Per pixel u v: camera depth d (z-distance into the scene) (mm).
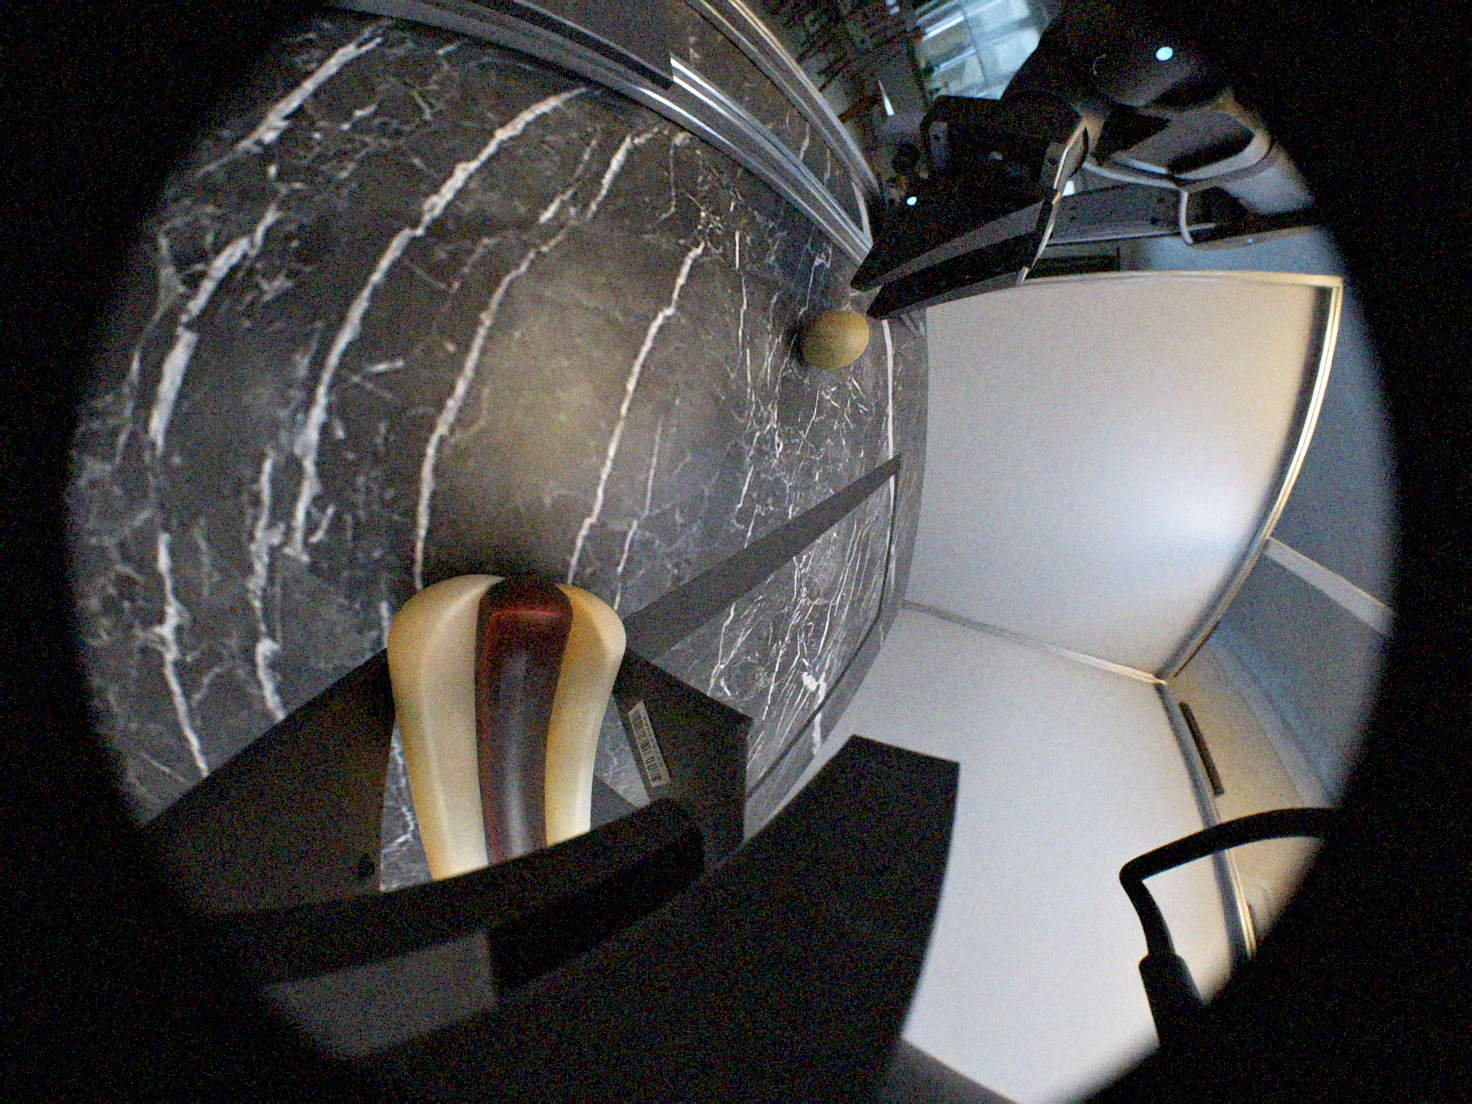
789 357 161
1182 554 248
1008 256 81
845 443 245
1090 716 342
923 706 549
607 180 61
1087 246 953
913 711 546
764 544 179
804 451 193
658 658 132
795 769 413
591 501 95
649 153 65
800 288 155
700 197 88
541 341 69
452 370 53
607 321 82
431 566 59
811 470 206
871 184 185
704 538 140
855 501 292
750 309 128
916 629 797
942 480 696
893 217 92
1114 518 369
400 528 51
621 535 107
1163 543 283
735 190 99
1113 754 249
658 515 118
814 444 202
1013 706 459
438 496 58
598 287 75
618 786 125
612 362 88
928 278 116
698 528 136
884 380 313
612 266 76
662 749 55
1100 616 427
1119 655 388
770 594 198
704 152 79
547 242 58
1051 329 353
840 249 185
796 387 172
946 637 731
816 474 213
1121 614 381
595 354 83
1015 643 620
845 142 135
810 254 156
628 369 93
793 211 133
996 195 57
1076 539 453
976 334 482
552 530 86
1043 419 443
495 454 68
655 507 116
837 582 301
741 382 136
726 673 179
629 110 51
